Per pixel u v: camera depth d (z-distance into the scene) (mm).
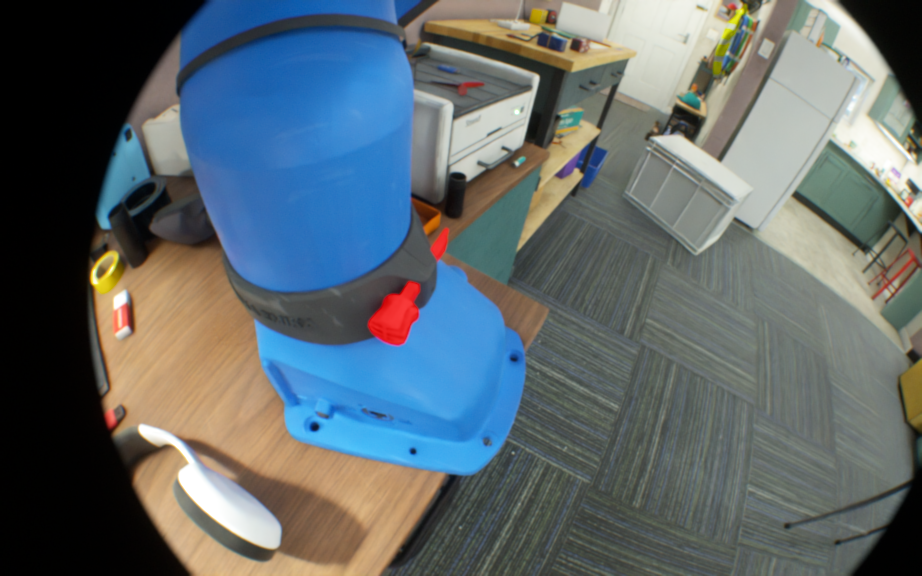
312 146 100
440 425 215
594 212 1871
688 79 3486
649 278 1611
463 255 713
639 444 1054
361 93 107
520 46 738
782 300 1812
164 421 183
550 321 1305
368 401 197
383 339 164
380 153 124
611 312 1408
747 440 1136
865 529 884
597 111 3147
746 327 1559
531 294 1372
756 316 1639
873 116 2347
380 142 121
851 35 1995
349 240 139
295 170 101
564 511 873
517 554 772
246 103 84
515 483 900
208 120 81
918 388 1366
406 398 193
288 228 117
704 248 1906
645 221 1946
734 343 1464
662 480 983
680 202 1790
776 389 1338
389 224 156
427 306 203
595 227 1777
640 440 1064
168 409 191
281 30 84
